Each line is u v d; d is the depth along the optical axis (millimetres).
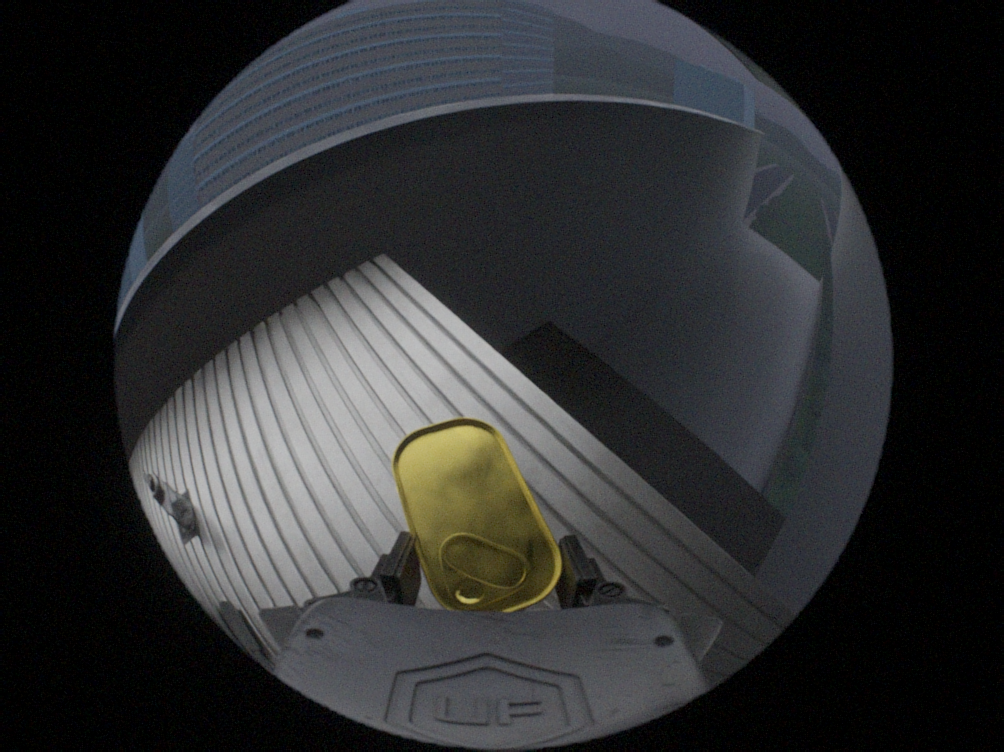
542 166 1173
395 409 457
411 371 498
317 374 495
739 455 1926
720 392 2263
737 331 2671
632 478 391
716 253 3505
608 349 2536
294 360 513
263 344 539
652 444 1403
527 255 1439
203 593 211
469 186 1034
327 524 361
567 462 409
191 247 519
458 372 498
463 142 908
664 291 2984
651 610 69
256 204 611
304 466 397
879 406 522
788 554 779
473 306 1408
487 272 1343
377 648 53
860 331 1090
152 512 262
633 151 1458
